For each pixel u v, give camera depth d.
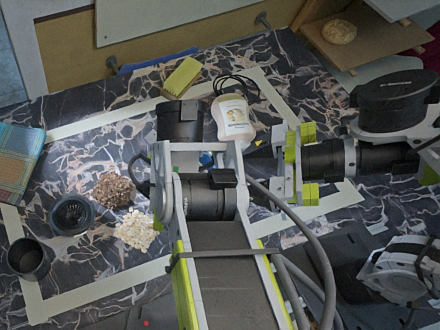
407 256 0.488
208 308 0.217
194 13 0.956
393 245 0.519
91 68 1.029
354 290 0.592
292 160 0.459
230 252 0.237
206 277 0.232
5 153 0.794
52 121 0.846
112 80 0.903
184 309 0.227
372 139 0.385
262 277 0.229
